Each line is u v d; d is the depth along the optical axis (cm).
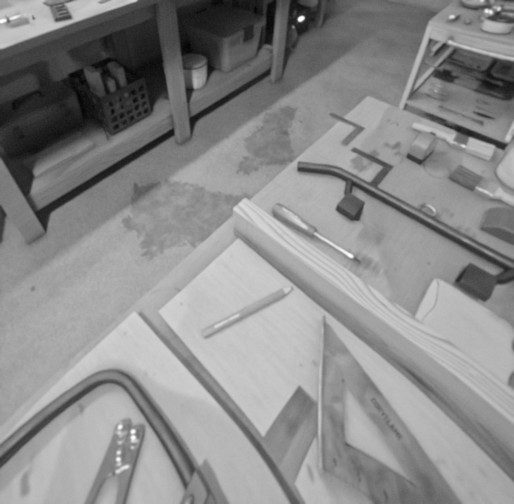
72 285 146.2
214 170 193.3
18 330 133.0
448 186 83.5
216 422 48.8
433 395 53.5
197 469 43.3
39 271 151.3
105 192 183.9
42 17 131.1
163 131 198.8
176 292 66.2
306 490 44.7
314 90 249.9
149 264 152.4
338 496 44.6
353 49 293.8
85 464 46.9
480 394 46.7
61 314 137.2
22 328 133.5
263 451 49.0
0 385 121.0
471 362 48.8
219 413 49.5
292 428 50.5
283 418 51.4
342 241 73.3
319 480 45.2
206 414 49.5
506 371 55.6
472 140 93.0
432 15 343.2
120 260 154.3
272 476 45.3
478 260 69.0
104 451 47.4
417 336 50.9
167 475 45.6
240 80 231.6
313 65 276.3
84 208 176.5
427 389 53.9
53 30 122.6
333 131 99.9
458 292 62.4
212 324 58.8
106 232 165.4
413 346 50.8
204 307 60.9
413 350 51.3
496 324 59.3
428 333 51.2
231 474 45.4
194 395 51.2
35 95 179.4
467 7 139.1
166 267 151.1
